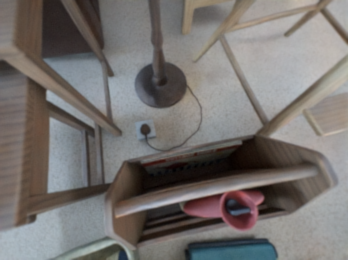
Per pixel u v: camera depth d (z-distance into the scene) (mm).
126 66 831
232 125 715
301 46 847
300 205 326
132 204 259
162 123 724
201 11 945
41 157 303
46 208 284
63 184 646
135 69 825
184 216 464
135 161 408
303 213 603
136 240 352
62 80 325
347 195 620
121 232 270
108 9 961
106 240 440
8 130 257
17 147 248
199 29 903
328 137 692
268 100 752
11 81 286
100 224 599
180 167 544
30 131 268
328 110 390
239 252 513
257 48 851
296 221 595
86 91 785
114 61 842
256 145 418
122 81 802
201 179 427
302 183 309
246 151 472
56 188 642
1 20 223
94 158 677
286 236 581
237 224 292
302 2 946
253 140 426
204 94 770
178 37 888
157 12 437
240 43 864
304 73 795
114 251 566
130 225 327
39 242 586
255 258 509
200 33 894
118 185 295
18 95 277
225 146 419
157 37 505
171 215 506
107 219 241
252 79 791
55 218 609
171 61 838
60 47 721
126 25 921
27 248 581
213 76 802
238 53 844
